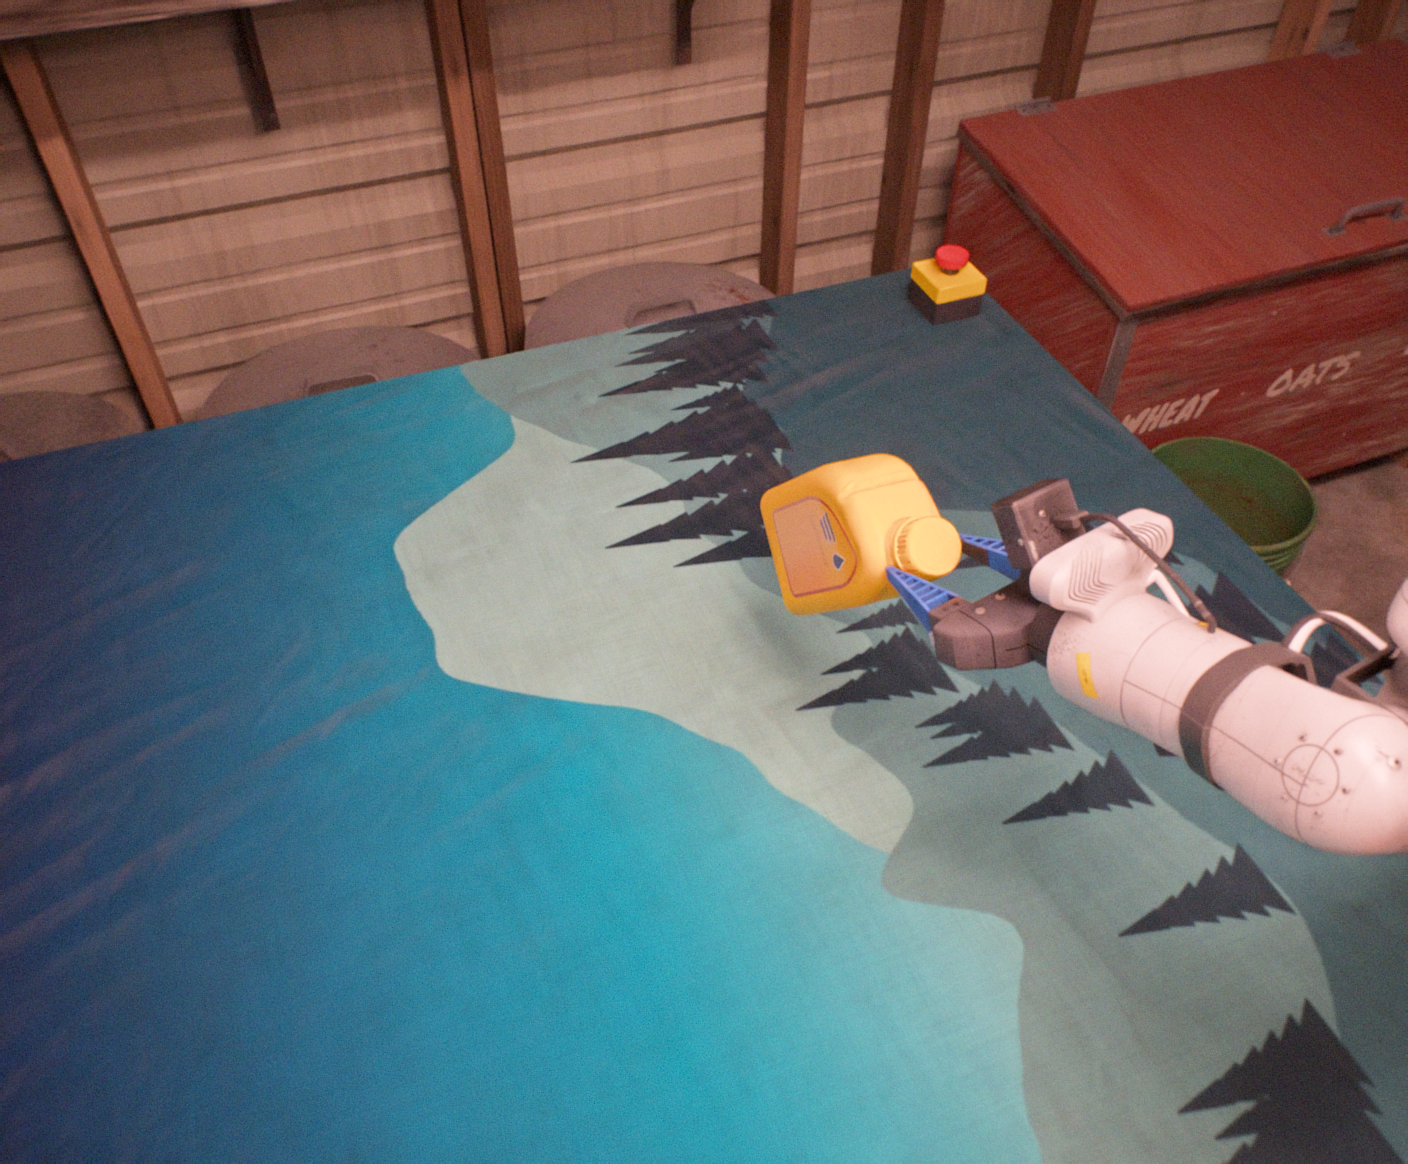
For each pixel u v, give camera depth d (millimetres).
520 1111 812
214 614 1142
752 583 1171
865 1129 804
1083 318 2055
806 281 2573
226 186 1979
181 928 909
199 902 924
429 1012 862
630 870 945
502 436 1336
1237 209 2090
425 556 1198
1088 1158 791
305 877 940
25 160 1837
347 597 1158
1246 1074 830
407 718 1052
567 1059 838
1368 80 2389
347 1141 798
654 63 2114
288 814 982
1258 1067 834
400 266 2194
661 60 2115
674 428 1346
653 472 1291
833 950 896
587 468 1296
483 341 2291
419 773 1011
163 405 2097
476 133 1983
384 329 2031
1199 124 2255
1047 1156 792
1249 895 929
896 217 2447
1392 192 2148
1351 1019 858
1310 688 543
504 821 977
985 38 2345
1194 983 878
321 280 2153
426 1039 848
